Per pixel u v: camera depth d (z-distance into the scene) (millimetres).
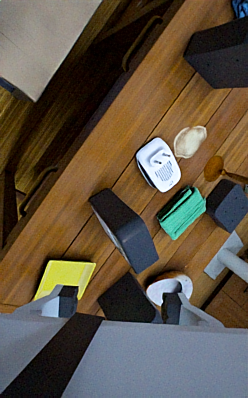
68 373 58
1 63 255
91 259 395
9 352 71
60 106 918
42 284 351
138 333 86
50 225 328
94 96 970
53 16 261
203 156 429
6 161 901
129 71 311
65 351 67
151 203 412
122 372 68
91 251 387
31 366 58
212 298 2371
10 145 886
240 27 248
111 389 62
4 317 89
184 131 381
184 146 394
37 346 75
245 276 1835
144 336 85
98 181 338
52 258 354
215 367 73
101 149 319
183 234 499
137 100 316
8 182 799
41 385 52
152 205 415
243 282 2177
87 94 951
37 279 356
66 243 355
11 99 825
